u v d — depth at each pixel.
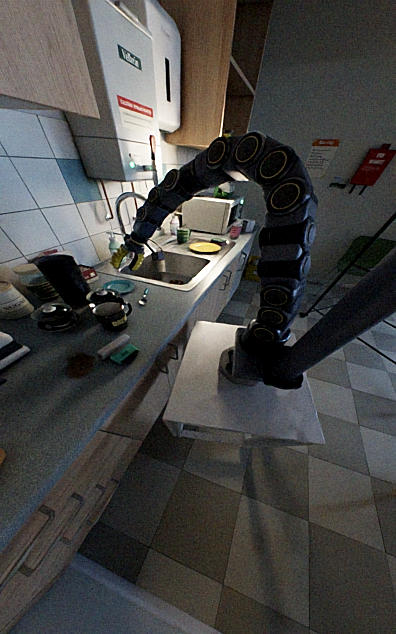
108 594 0.630
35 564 0.421
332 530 0.829
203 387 0.552
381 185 1.726
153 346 0.550
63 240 0.749
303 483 0.948
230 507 0.865
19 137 0.527
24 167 0.561
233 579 0.715
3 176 0.529
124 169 0.673
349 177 1.749
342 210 1.955
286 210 0.251
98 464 0.524
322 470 0.994
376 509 0.892
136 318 0.640
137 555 0.745
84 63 0.345
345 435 1.134
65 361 0.492
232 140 0.274
